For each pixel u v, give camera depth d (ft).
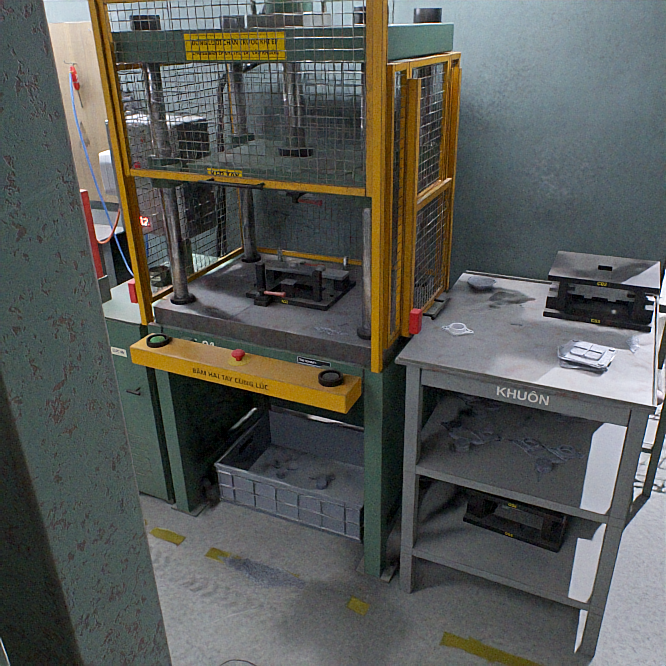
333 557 7.304
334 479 8.481
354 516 7.325
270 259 8.169
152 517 7.978
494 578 6.211
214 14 7.721
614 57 6.119
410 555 6.574
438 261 6.936
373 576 6.991
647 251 6.686
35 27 0.627
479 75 6.705
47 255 0.686
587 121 6.440
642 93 6.139
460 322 6.318
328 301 6.729
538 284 7.173
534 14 6.264
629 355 5.615
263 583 6.982
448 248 6.826
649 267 6.317
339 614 6.595
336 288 6.989
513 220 7.160
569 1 6.095
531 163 6.833
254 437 8.724
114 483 0.846
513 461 6.086
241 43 5.215
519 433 6.496
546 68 6.408
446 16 6.614
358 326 6.291
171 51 5.420
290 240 8.552
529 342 5.889
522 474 5.909
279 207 8.419
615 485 5.254
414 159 5.304
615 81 6.195
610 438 6.380
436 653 6.160
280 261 7.425
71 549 0.793
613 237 6.775
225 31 5.236
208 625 6.514
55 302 0.706
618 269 6.288
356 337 6.071
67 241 0.708
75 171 0.703
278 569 7.157
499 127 6.827
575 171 6.676
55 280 0.701
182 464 7.660
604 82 6.239
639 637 6.263
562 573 6.176
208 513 8.019
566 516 6.646
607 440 6.351
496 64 6.592
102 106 8.947
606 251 6.863
